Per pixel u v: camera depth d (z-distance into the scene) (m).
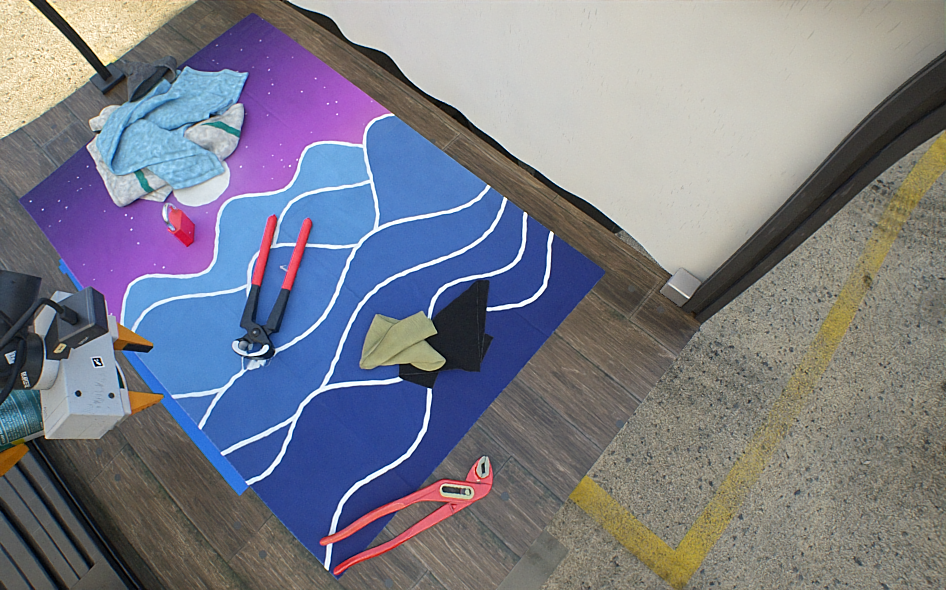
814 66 0.433
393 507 0.688
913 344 1.551
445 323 0.780
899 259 1.659
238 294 0.812
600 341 0.777
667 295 0.795
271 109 0.941
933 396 1.492
